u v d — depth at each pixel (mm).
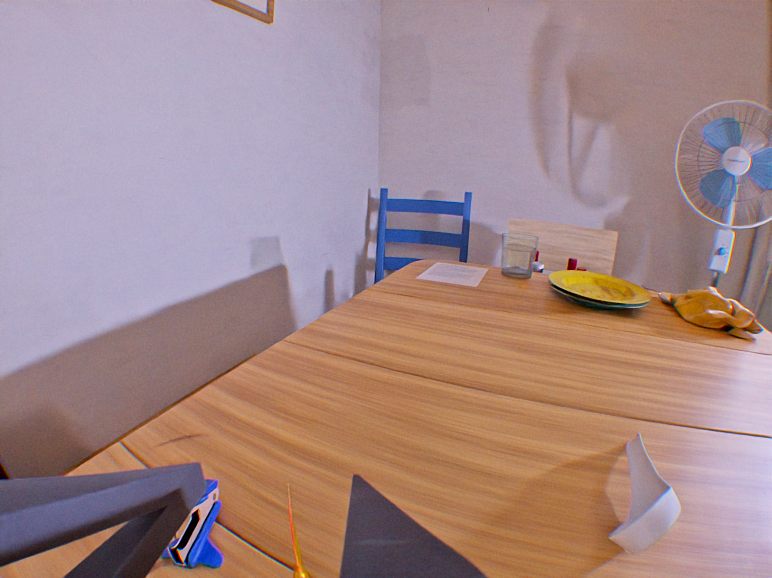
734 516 154
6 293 386
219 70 702
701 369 345
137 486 64
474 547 175
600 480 214
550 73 1134
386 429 283
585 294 550
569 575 148
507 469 235
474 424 288
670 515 135
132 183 582
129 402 635
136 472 70
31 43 326
